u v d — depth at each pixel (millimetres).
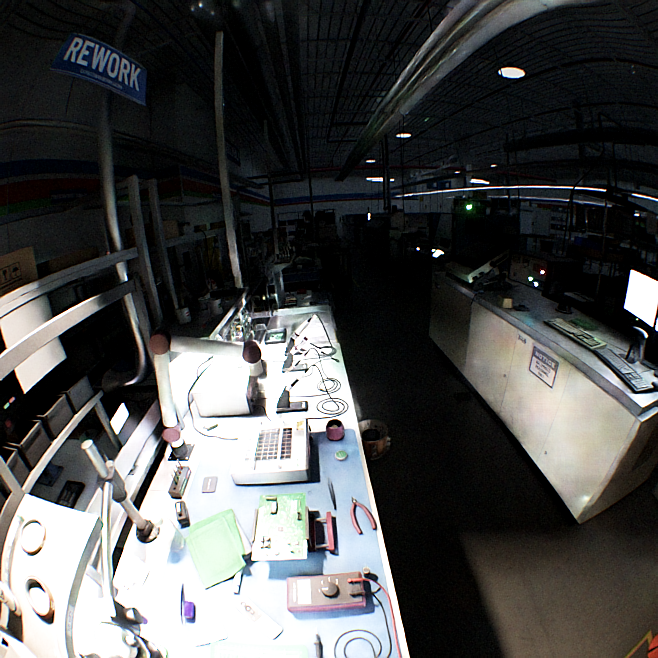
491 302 2233
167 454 990
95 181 3372
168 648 363
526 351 1775
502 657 712
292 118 3256
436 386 2895
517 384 1900
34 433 469
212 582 557
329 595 512
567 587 943
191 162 3757
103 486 539
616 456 994
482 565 1244
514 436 2023
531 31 2462
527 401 1786
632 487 1183
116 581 499
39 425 494
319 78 6091
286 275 3507
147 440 1057
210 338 973
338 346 1775
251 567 613
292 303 2527
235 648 405
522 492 1632
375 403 2724
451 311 2936
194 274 5797
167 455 985
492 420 2337
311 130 11207
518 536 1352
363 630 459
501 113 7813
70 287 2807
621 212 1637
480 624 935
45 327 464
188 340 865
